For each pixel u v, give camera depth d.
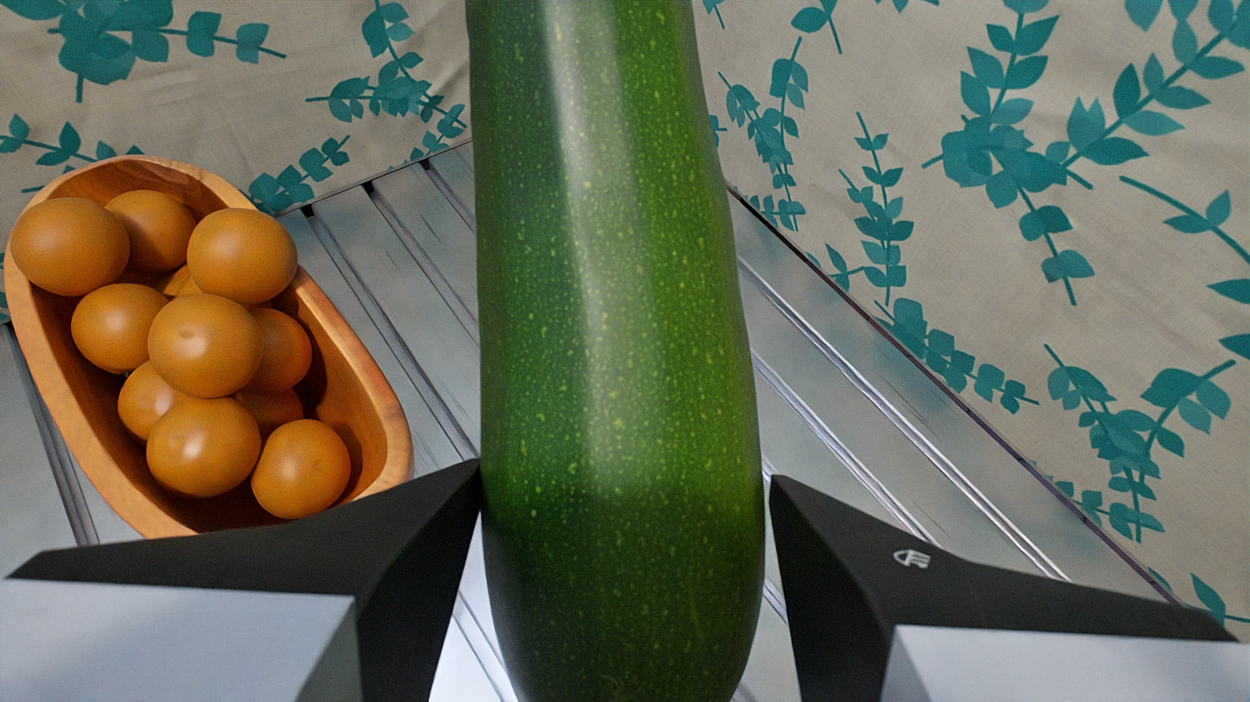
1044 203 0.404
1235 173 0.324
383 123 0.574
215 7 0.442
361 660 0.073
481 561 0.434
